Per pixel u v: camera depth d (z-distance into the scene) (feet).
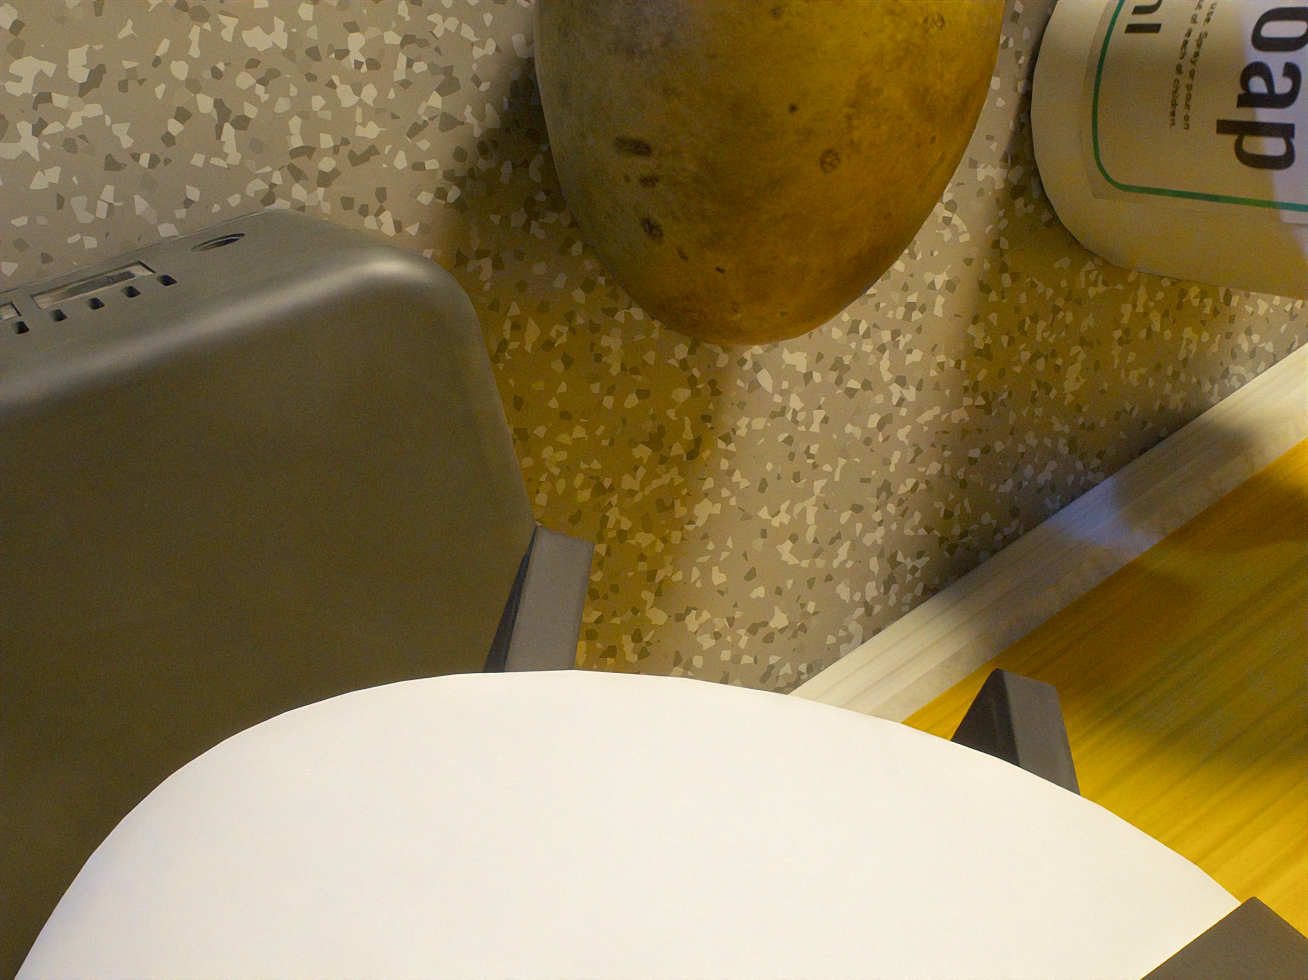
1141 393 1.149
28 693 0.645
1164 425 1.167
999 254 1.061
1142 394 1.150
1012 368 1.090
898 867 0.216
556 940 0.197
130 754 0.670
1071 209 1.044
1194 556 1.071
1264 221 0.895
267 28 0.815
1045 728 0.342
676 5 0.712
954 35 0.728
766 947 0.199
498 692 0.246
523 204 0.901
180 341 0.641
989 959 0.207
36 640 0.641
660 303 0.800
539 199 0.904
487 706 0.241
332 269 0.668
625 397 0.960
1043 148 1.033
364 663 0.709
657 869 0.208
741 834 0.215
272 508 0.672
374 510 0.693
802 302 0.782
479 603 0.727
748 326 0.795
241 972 0.200
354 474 0.685
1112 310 1.118
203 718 0.681
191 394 0.645
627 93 0.739
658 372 0.966
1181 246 0.979
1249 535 1.068
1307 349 1.206
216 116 0.814
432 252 0.883
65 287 0.760
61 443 0.627
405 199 0.869
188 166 0.814
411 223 0.874
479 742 0.231
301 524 0.680
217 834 0.226
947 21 0.723
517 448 0.936
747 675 1.051
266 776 0.235
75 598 0.644
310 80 0.831
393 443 0.690
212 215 0.825
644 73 0.730
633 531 0.985
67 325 0.669
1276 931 0.238
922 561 1.095
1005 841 0.230
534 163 0.898
